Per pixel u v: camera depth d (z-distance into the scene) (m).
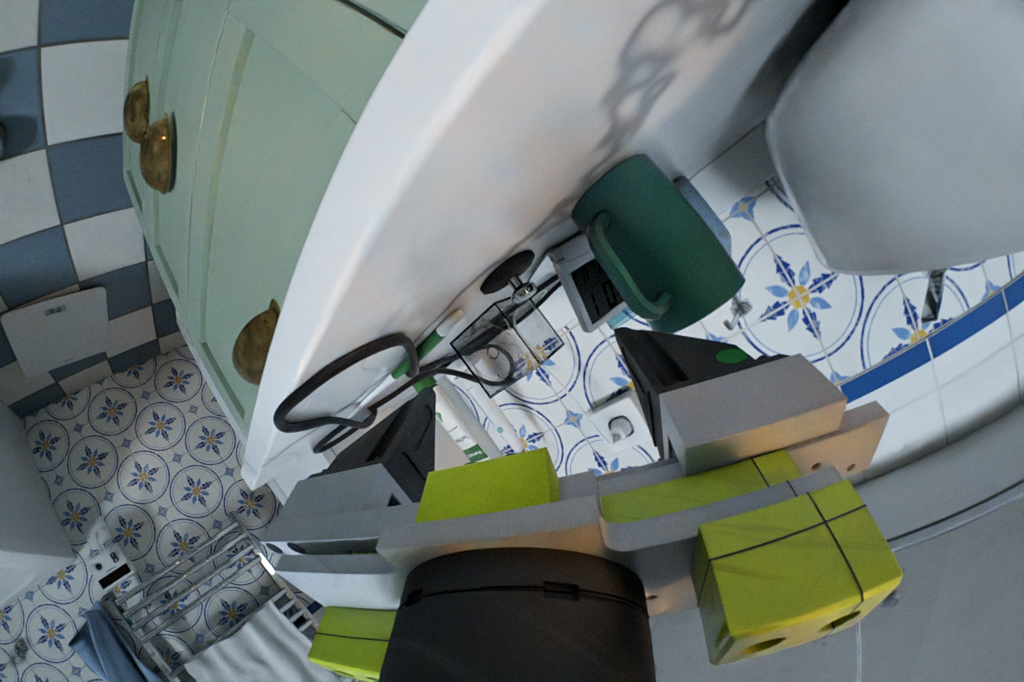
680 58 0.076
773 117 0.111
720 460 0.063
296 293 0.141
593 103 0.089
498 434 0.751
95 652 0.617
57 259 0.513
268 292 0.234
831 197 0.097
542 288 0.397
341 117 0.118
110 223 0.564
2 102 0.181
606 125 0.108
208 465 1.094
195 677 0.710
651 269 0.169
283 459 0.358
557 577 0.052
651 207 0.154
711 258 0.150
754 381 0.064
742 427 0.058
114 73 0.302
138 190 0.407
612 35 0.058
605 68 0.072
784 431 0.054
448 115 0.069
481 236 0.154
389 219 0.098
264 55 0.132
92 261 0.602
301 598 1.079
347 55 0.100
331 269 0.119
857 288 0.239
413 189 0.090
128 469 0.926
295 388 0.186
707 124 0.162
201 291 0.319
